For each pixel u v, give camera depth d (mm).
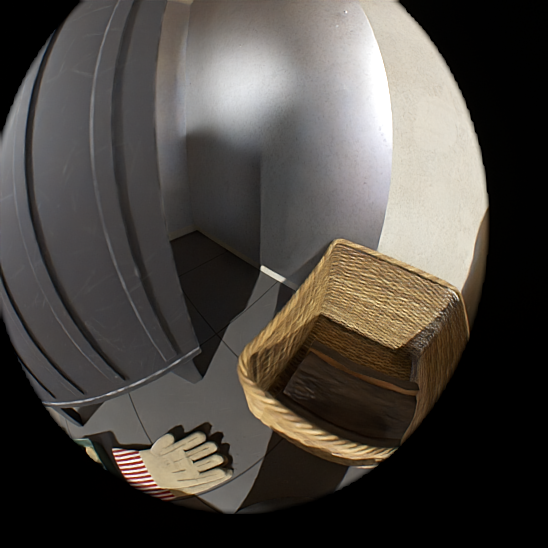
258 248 587
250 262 693
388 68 132
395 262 225
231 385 266
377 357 225
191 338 193
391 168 209
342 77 221
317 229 392
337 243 329
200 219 891
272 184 469
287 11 211
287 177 423
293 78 311
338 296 353
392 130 195
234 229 670
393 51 91
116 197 98
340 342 313
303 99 316
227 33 386
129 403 170
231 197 632
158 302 148
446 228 115
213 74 515
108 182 90
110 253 105
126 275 114
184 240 898
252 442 142
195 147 750
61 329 61
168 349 161
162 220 136
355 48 158
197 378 263
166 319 158
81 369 71
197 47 531
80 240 82
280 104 367
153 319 141
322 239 386
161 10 59
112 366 107
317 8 151
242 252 668
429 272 164
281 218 476
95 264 95
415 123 138
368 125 222
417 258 198
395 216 241
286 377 268
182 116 751
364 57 155
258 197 525
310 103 307
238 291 548
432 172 134
